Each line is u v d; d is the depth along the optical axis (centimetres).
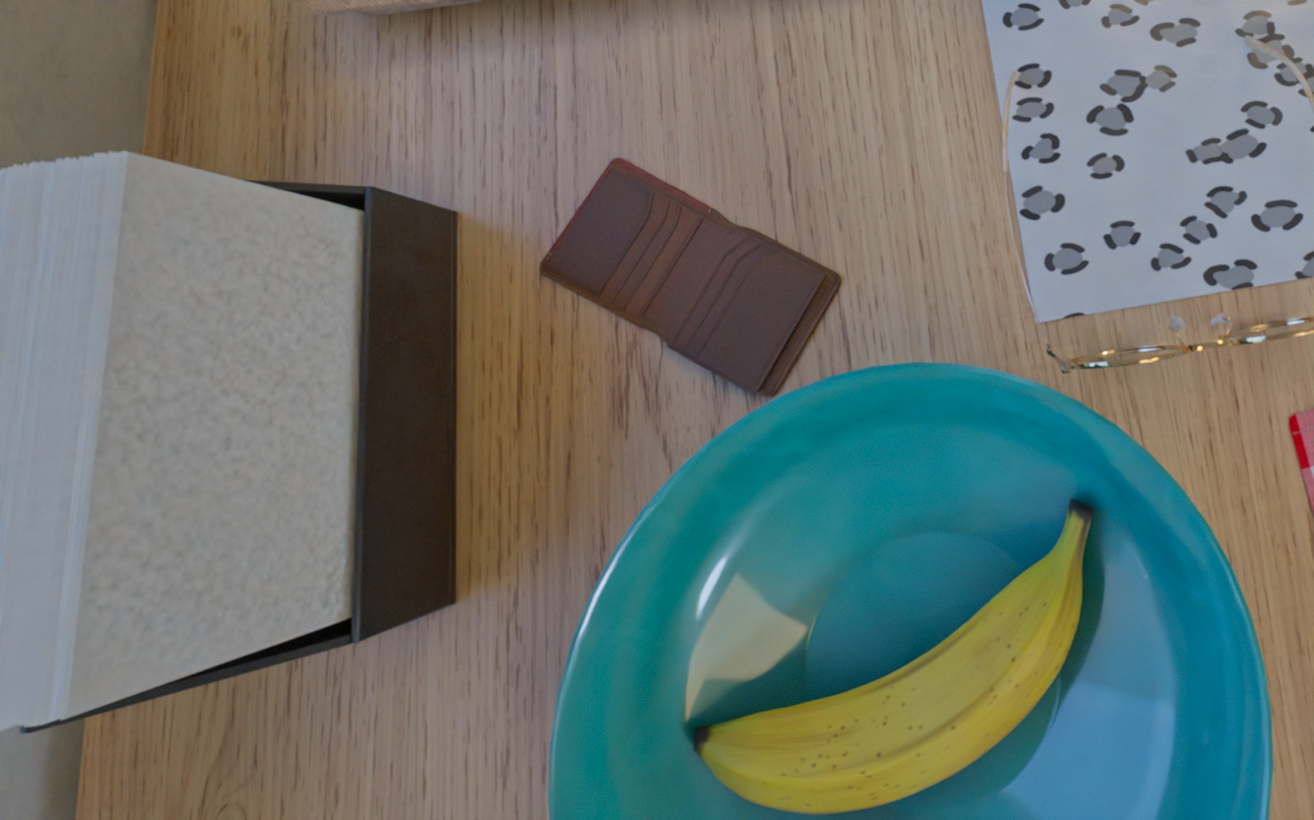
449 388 37.1
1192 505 30.2
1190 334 38.7
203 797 33.5
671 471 36.9
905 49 42.0
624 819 29.4
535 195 39.9
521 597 35.5
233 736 34.1
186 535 25.5
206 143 40.3
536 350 38.1
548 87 41.2
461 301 38.6
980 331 38.6
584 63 41.6
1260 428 37.7
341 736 34.1
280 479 29.0
